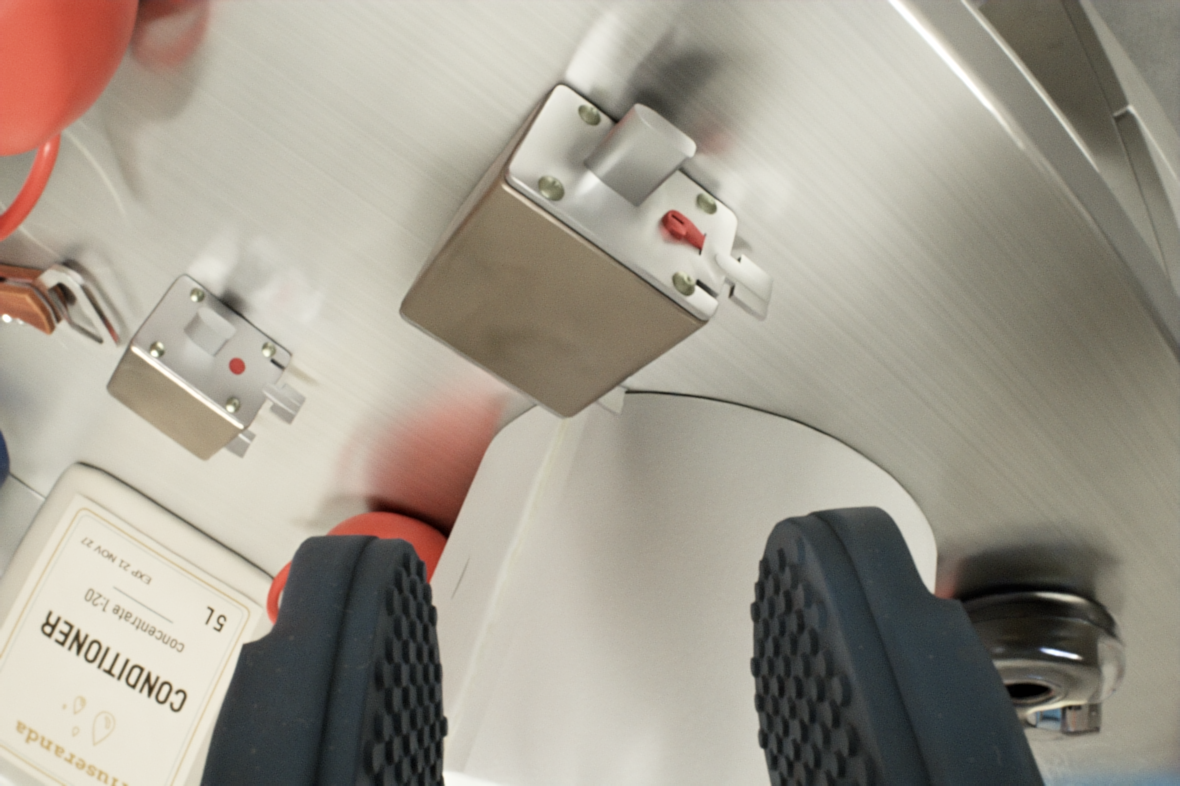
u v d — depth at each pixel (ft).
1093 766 1.178
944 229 0.465
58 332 0.938
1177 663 0.810
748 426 0.642
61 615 1.168
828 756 0.229
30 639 1.117
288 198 0.610
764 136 0.454
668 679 0.516
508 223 0.430
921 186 0.446
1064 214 0.425
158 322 0.703
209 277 0.731
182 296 0.727
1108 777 1.218
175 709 1.245
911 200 0.456
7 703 1.047
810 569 0.249
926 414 0.601
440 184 0.556
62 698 1.116
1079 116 1.760
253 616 1.412
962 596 0.808
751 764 0.488
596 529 0.600
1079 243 0.437
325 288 0.692
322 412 0.878
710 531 0.584
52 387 1.101
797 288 0.540
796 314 0.560
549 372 0.528
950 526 0.711
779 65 0.414
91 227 0.721
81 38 0.380
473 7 0.435
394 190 0.573
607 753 0.487
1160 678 0.851
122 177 0.644
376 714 0.210
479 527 0.675
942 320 0.522
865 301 0.531
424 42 0.463
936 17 0.378
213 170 0.606
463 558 0.666
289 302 0.725
